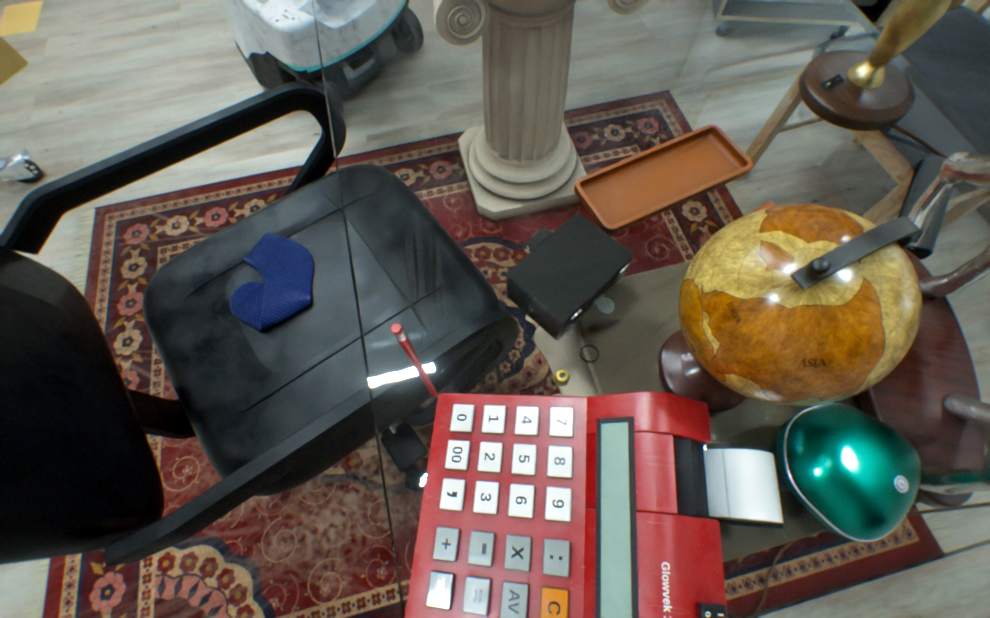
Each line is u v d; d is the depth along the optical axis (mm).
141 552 503
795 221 309
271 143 1680
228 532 1139
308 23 1389
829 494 390
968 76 1083
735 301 311
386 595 1077
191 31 1954
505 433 442
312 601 1074
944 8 545
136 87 1817
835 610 1052
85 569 1111
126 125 1732
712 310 327
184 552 1122
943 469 407
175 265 838
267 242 834
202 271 826
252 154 1660
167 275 830
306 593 1081
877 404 470
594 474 401
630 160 614
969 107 1029
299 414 717
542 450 426
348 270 814
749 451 398
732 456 401
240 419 715
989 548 1098
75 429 545
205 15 1997
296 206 885
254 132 1705
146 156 731
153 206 1563
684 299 361
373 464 1200
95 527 506
